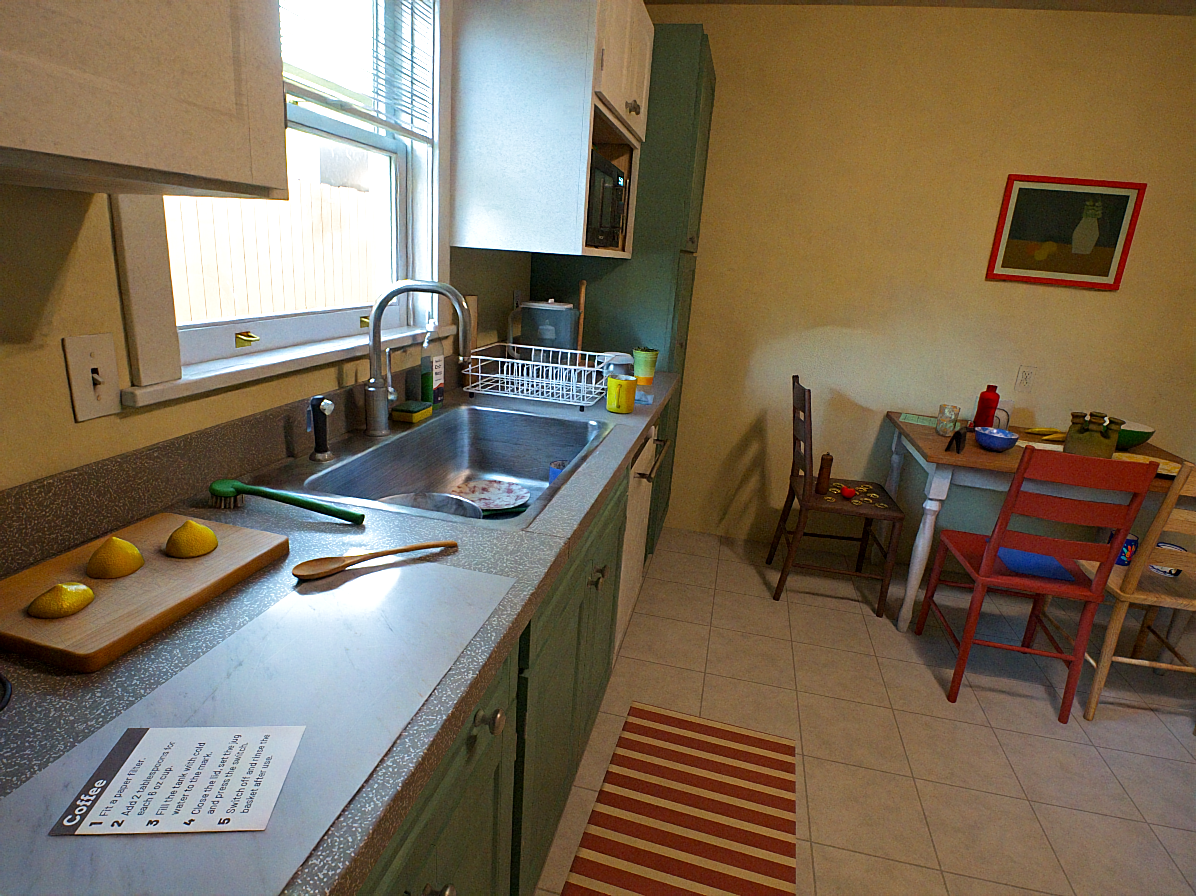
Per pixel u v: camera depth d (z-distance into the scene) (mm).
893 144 2647
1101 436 2145
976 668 2298
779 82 2683
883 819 1621
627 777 1705
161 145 563
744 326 2992
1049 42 2421
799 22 2604
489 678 690
